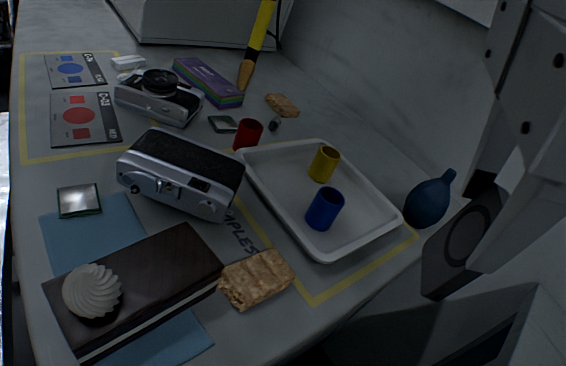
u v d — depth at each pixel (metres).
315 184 0.422
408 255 0.383
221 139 0.433
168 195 0.277
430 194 0.398
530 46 0.123
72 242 0.241
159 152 0.290
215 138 0.430
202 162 0.301
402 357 0.717
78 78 0.424
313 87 0.713
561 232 0.423
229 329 0.240
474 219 0.231
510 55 0.144
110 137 0.354
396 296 0.708
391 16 0.591
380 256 0.365
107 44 0.548
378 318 0.760
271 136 0.484
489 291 0.533
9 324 0.344
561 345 0.343
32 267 0.213
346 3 0.665
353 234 0.372
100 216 0.271
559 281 0.431
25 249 0.220
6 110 1.388
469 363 0.492
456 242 0.240
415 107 0.596
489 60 0.180
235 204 0.349
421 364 0.675
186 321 0.231
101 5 0.717
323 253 0.308
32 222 0.240
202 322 0.237
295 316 0.269
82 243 0.245
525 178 0.143
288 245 0.330
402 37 0.584
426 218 0.408
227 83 0.520
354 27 0.664
